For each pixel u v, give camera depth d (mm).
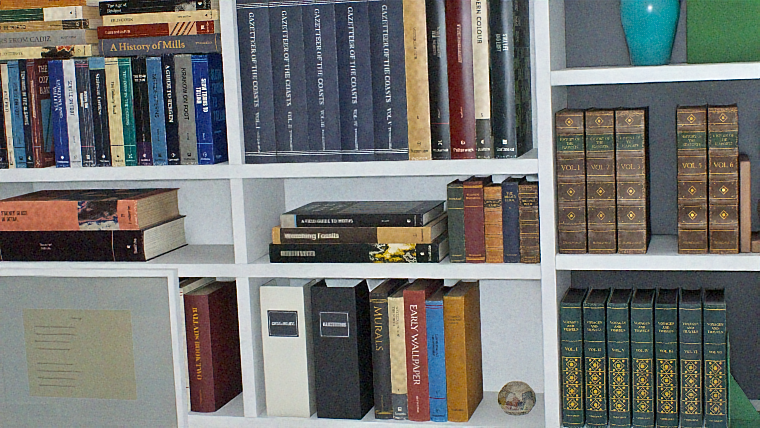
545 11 2036
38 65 2334
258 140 2218
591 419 2126
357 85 2155
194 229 2510
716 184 2017
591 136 2061
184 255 2377
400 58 2132
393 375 2219
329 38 2160
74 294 2333
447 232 2282
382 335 2213
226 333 2387
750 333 2242
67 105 2315
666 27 2066
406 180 2376
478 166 2104
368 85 2154
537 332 2348
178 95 2254
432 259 2167
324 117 2180
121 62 2271
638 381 2095
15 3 2318
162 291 2281
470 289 2231
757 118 2186
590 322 2102
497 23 2078
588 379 2119
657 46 2073
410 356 2202
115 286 2306
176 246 2464
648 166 2158
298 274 2221
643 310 2075
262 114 2210
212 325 2321
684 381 2075
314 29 2162
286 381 2268
